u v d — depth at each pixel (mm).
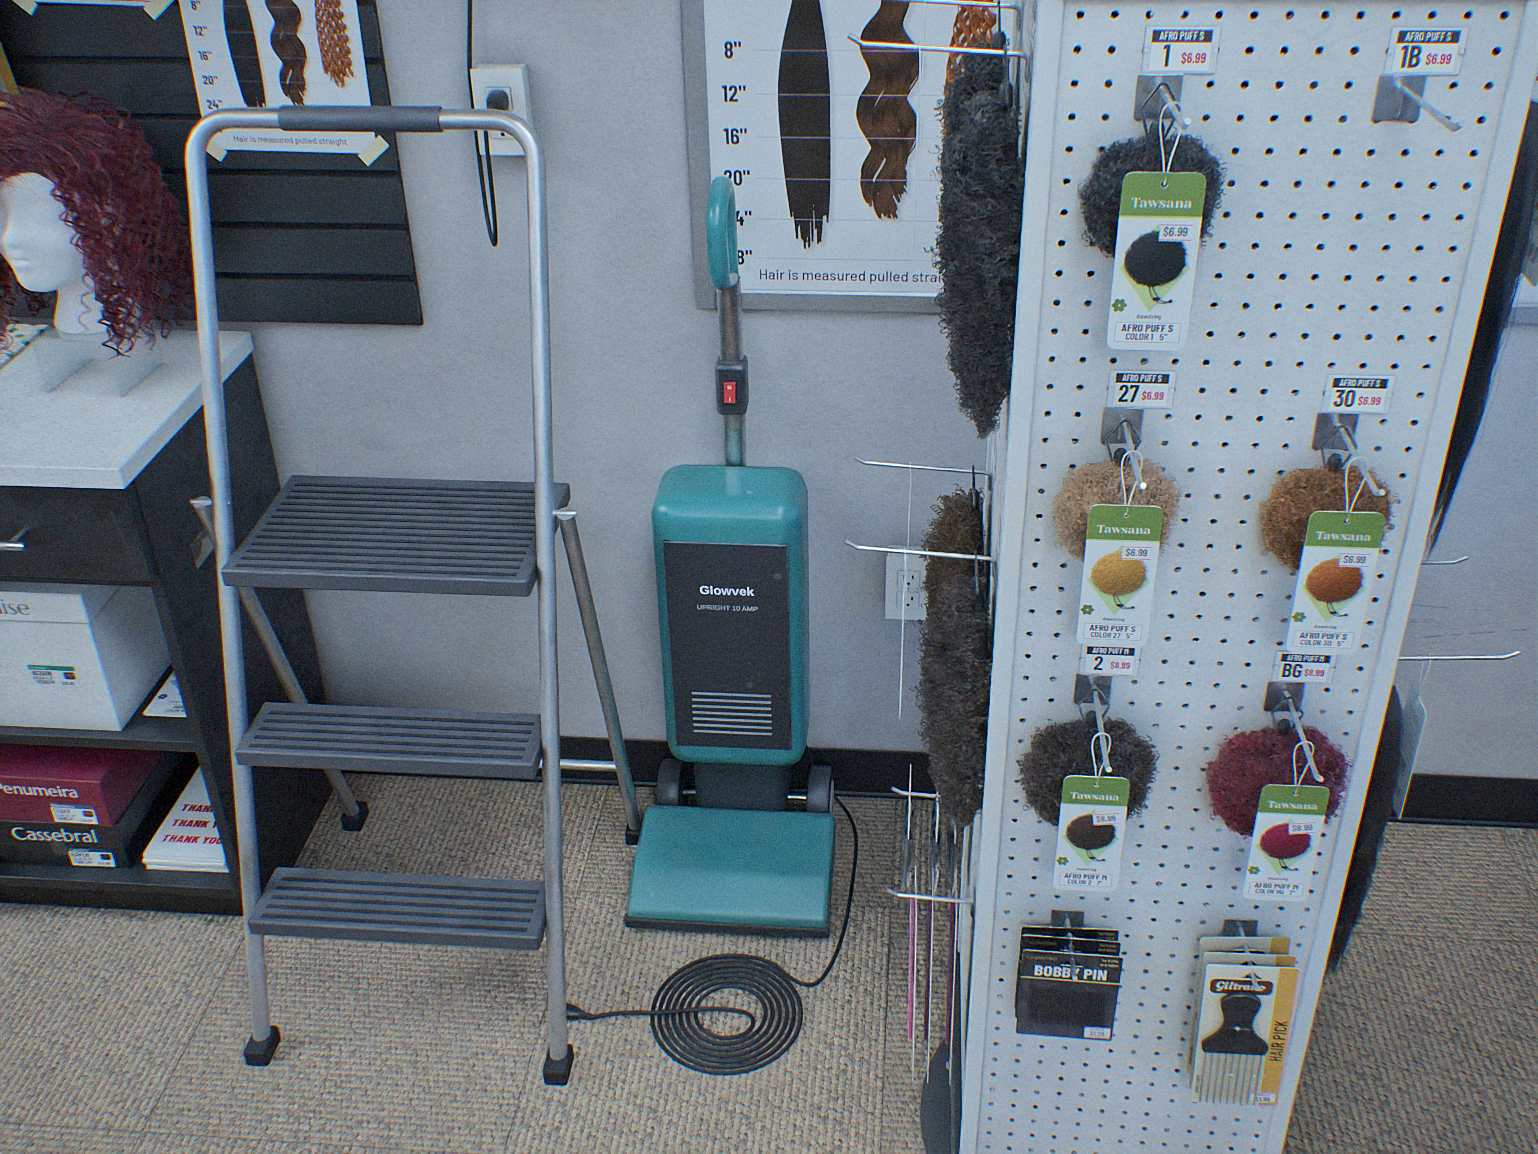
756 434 2320
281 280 2238
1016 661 1465
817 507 2377
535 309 1907
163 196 2052
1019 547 1394
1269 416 1309
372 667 2623
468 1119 2108
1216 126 1186
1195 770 1513
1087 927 1635
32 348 2246
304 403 2365
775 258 2165
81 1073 2187
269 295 2253
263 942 2168
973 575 1686
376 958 2364
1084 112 1190
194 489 2135
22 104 1941
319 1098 2143
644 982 2313
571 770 2697
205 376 1968
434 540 2044
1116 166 1168
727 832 2460
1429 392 1284
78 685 2199
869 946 2366
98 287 1972
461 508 2114
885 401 2272
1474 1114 2085
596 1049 2207
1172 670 1453
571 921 2423
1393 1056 2170
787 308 2195
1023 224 1239
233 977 2337
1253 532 1368
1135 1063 1736
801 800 2578
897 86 2025
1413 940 2356
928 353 2225
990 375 1360
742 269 2178
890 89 2027
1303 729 1447
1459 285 1234
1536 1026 2210
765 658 2288
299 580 1987
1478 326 1299
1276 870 1451
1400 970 2305
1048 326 1285
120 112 2128
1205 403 1308
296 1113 2122
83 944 2401
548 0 2014
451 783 2714
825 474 2345
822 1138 2072
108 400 2092
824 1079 2154
